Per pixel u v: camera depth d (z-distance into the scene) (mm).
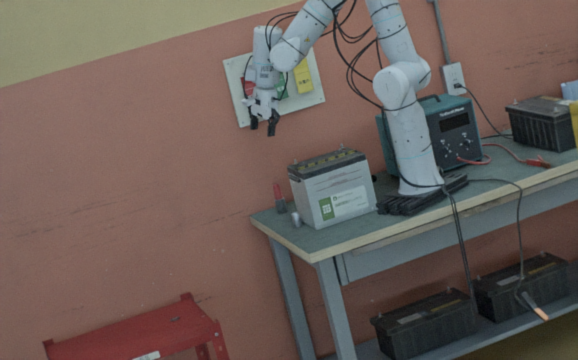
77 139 3995
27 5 3868
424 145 3787
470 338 4198
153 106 4066
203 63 4101
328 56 4250
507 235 4616
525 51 4516
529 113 4131
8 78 3886
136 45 4014
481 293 4273
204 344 4163
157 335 3824
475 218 3857
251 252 4270
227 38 4115
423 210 3769
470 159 4143
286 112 4218
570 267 4616
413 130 3764
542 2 4508
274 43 3933
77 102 3975
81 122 3991
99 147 4025
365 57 4298
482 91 4479
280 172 4259
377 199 4024
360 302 4447
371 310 4468
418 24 4348
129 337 3868
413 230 3750
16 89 3899
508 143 4320
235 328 4295
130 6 3986
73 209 4028
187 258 4193
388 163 4244
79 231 4047
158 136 4088
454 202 3722
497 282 4281
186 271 4199
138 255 4131
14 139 3923
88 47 3960
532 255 4670
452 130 4101
